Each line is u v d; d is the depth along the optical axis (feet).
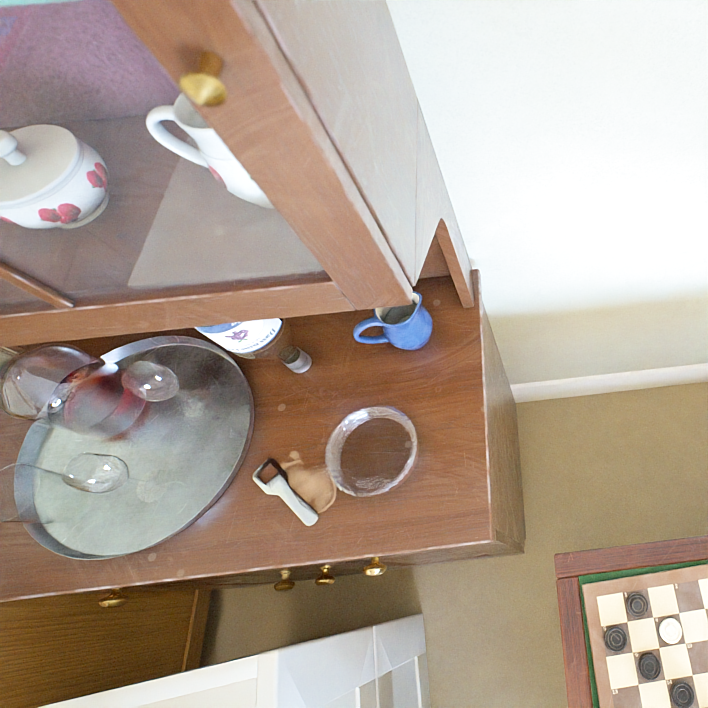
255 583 4.210
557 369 4.787
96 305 1.365
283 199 1.083
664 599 2.489
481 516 2.392
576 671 2.399
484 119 2.132
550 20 1.785
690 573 2.536
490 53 1.870
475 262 3.062
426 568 4.684
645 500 4.910
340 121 1.076
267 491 2.444
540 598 4.565
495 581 4.630
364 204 1.194
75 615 3.211
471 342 2.776
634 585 2.517
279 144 0.954
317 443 2.551
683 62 1.993
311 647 2.568
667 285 3.576
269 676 2.237
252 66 0.813
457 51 1.849
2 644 2.787
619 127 2.251
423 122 1.977
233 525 2.391
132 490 2.462
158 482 2.476
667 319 4.073
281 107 0.885
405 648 3.903
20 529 2.398
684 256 3.261
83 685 3.214
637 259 3.231
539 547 4.746
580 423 5.244
